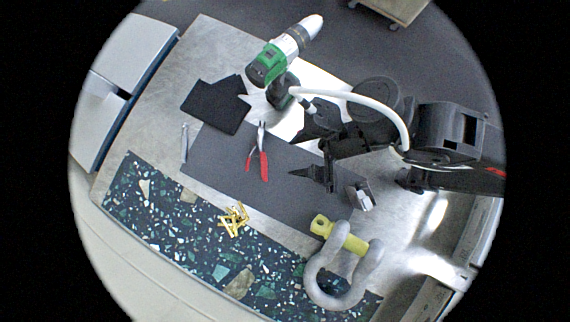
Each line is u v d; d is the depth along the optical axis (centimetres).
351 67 144.4
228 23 146.4
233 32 60.2
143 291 39.4
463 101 144.1
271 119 57.8
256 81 36.9
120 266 41.5
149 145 56.5
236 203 55.4
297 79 53.0
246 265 53.9
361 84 22.4
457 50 148.9
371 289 53.8
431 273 54.3
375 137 24.5
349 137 28.2
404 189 56.5
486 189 30.0
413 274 54.3
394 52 146.5
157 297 40.4
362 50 145.9
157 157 56.2
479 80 146.8
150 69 60.3
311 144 57.3
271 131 57.5
